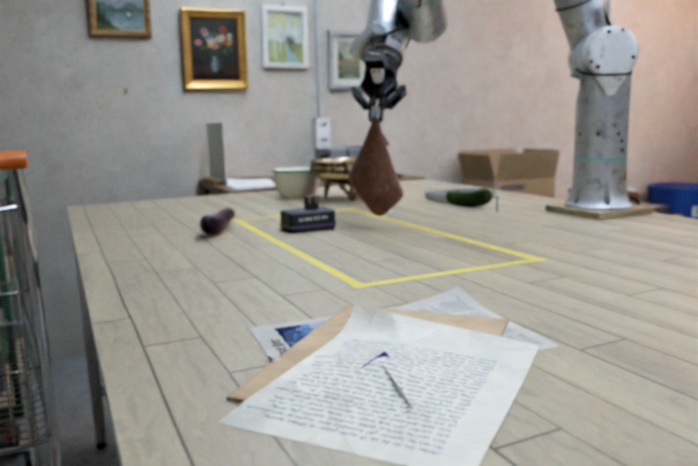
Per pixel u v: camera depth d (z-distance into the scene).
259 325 0.783
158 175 2.955
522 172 3.351
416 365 0.622
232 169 3.099
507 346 0.678
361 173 1.383
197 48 2.925
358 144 3.364
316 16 3.136
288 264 1.107
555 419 0.522
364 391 0.574
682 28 4.255
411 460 0.465
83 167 2.812
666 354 0.653
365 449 0.482
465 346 0.678
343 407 0.546
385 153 1.375
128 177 2.900
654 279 0.943
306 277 1.013
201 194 3.053
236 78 3.027
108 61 2.790
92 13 2.706
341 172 1.863
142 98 2.874
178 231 1.468
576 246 1.189
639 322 0.754
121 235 1.436
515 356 0.654
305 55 3.140
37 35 2.657
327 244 1.272
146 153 2.917
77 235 1.452
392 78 1.435
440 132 3.567
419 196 1.980
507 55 3.681
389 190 1.377
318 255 1.172
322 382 0.595
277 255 1.182
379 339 0.704
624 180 1.527
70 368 2.792
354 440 0.495
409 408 0.541
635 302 0.833
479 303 0.849
